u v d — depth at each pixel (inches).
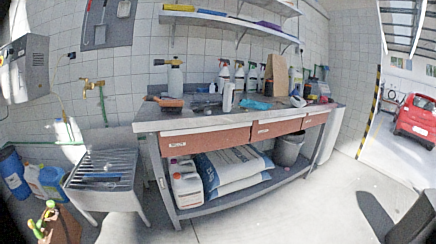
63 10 16.49
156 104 26.50
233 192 37.52
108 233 20.32
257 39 50.07
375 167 47.92
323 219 30.12
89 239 14.98
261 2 41.94
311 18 59.71
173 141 21.71
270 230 30.30
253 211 38.05
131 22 30.39
